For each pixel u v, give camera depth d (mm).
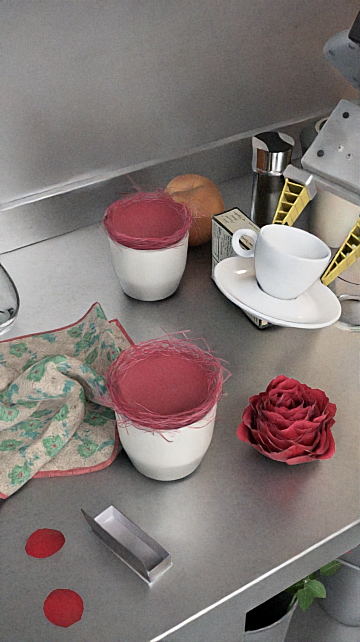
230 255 878
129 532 669
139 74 970
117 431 722
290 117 1145
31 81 898
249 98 1085
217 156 1093
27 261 976
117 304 910
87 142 982
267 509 689
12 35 857
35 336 859
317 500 697
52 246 1001
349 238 713
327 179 737
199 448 685
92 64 928
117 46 933
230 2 985
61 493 702
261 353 846
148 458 679
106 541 658
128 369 694
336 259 712
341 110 739
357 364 833
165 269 874
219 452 739
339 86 1165
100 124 978
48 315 895
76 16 885
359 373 822
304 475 718
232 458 734
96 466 719
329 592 1447
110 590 628
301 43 1082
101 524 676
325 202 964
